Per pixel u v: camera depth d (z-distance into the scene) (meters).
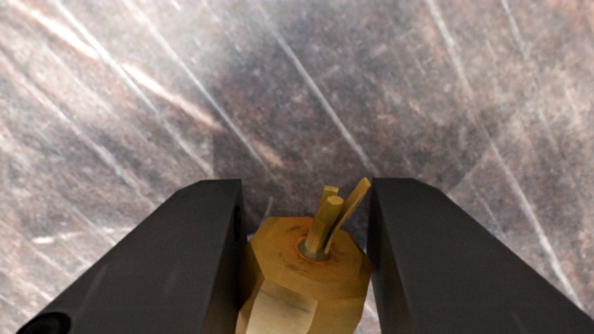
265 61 0.093
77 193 0.107
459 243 0.078
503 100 0.098
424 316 0.063
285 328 0.086
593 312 0.126
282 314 0.084
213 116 0.098
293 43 0.092
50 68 0.093
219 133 0.100
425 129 0.100
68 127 0.099
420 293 0.067
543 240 0.115
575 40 0.092
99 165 0.103
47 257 0.115
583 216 0.112
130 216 0.110
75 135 0.100
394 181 0.098
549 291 0.067
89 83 0.095
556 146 0.103
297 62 0.093
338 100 0.097
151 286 0.070
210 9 0.088
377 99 0.097
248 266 0.091
